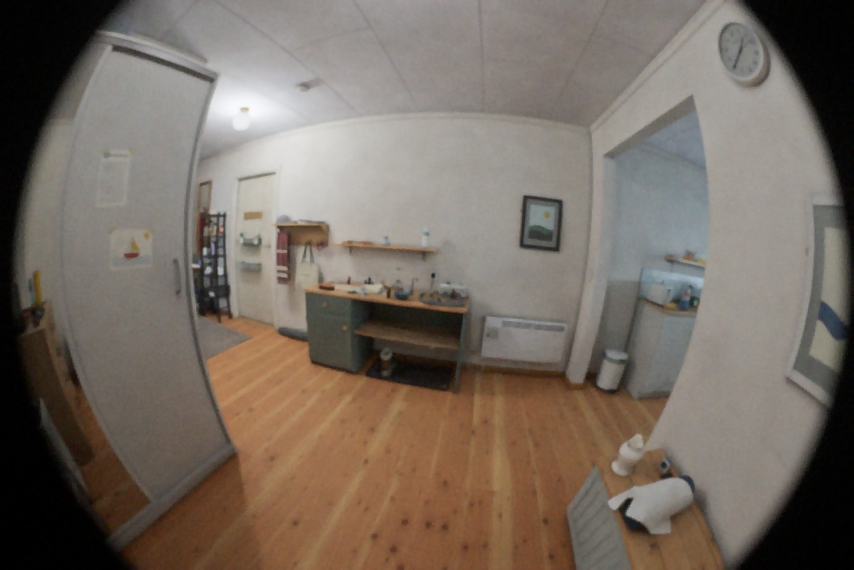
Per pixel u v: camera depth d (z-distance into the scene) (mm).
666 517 313
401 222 2332
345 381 2012
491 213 2171
